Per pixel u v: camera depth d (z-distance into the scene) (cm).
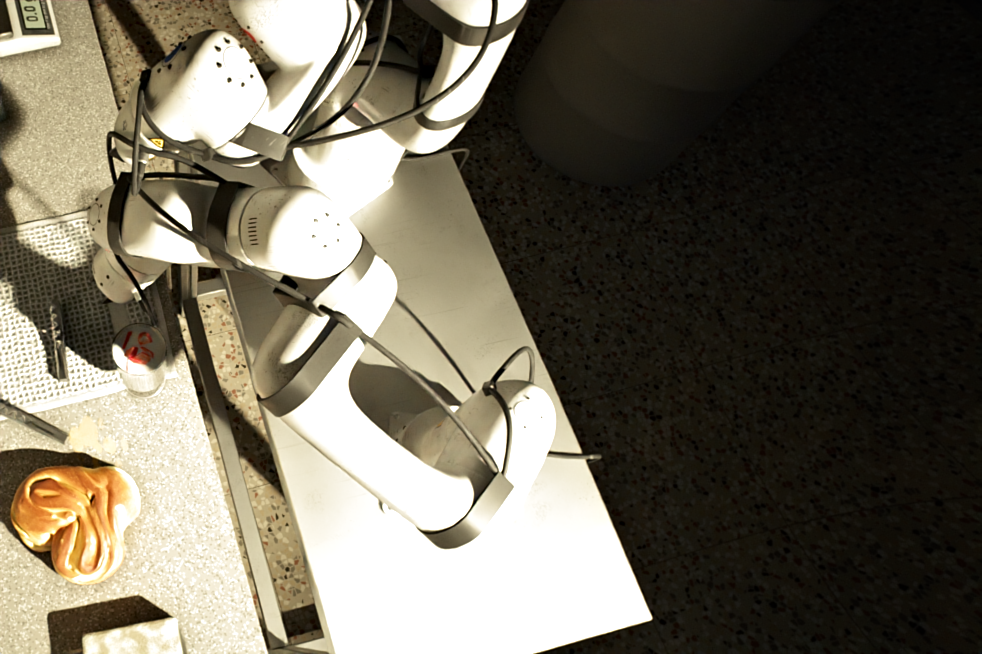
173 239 74.1
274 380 67.6
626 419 193.9
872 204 216.8
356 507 95.9
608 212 216.5
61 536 92.9
